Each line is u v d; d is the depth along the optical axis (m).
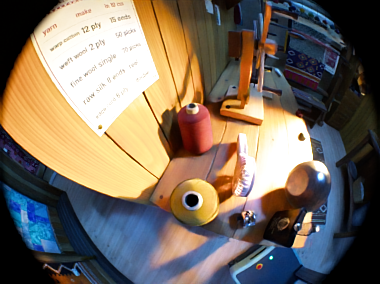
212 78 0.577
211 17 0.327
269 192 0.272
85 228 0.811
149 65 0.191
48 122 0.065
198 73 0.403
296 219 0.127
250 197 0.280
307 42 0.507
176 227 0.825
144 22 0.125
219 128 0.441
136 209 0.957
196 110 0.278
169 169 0.378
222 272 0.510
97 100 0.127
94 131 0.138
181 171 0.367
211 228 0.253
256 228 0.224
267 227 0.210
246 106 0.442
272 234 0.169
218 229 0.248
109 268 0.483
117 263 0.588
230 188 0.309
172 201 0.175
